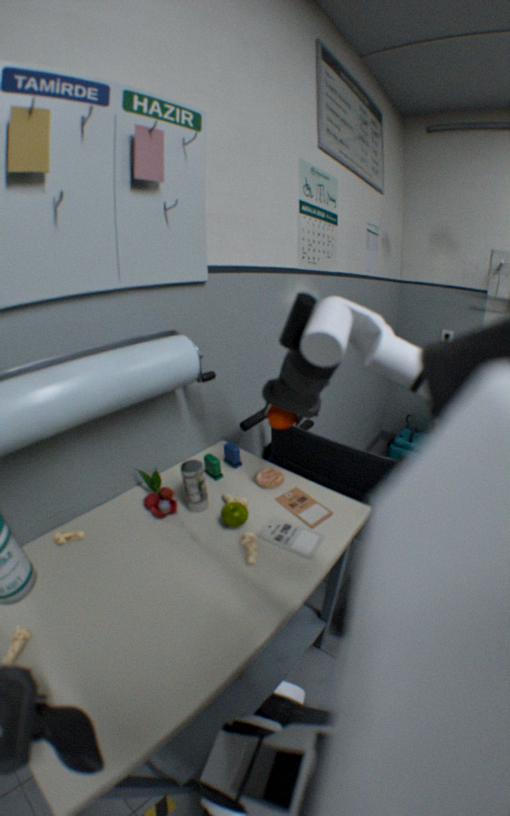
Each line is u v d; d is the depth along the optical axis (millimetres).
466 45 659
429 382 180
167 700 271
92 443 585
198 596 435
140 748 205
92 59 298
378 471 778
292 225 916
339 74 834
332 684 817
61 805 114
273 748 281
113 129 394
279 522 602
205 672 315
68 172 371
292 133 775
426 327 1967
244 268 809
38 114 270
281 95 680
